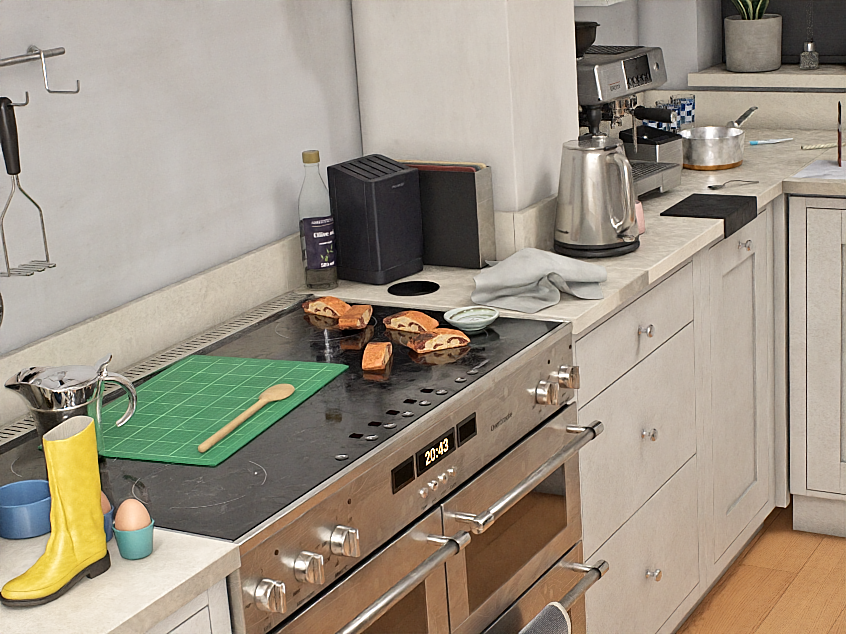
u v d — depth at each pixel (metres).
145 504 2.117
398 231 3.097
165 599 1.845
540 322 2.799
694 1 4.451
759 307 3.776
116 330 2.659
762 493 3.914
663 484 3.317
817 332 3.853
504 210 3.192
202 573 1.904
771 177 3.803
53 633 1.763
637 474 3.177
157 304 2.747
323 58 3.168
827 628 3.570
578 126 3.399
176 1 2.758
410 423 2.351
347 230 3.097
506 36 3.085
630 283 3.000
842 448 3.913
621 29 4.450
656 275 3.112
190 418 2.426
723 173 3.884
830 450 3.919
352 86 3.268
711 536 3.604
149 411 2.470
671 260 3.177
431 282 3.064
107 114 2.627
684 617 3.639
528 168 3.206
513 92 3.121
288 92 3.072
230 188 2.935
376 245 3.059
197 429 2.376
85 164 2.590
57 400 2.212
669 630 3.412
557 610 2.687
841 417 3.893
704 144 3.902
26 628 1.779
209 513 2.073
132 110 2.680
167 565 1.915
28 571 1.856
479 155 3.185
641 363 3.148
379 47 3.230
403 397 2.463
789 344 3.897
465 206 3.129
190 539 1.984
